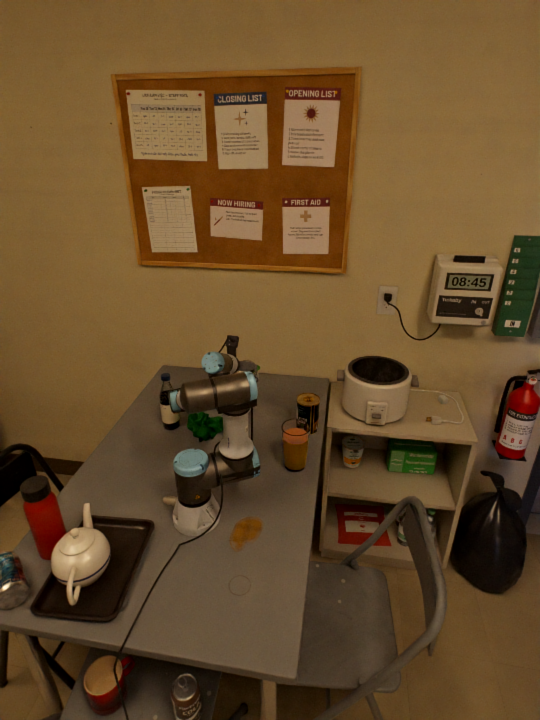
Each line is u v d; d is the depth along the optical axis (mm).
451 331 1744
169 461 1457
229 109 1523
